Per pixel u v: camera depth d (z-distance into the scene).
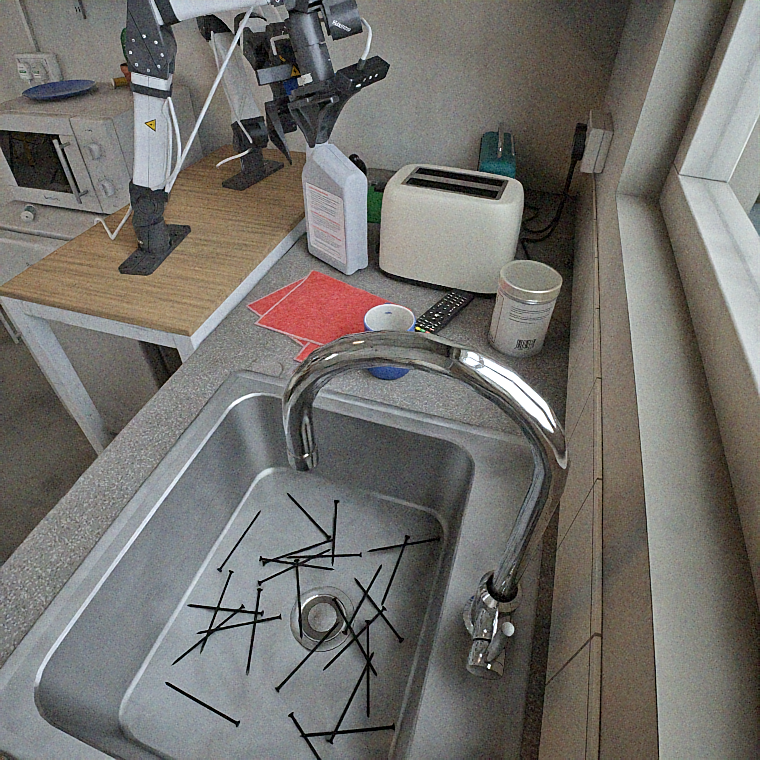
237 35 0.780
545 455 0.297
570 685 0.382
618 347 0.518
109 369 1.507
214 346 0.831
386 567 0.724
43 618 0.493
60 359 1.035
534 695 0.455
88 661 0.523
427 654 0.515
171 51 0.766
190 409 0.723
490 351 0.831
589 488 0.480
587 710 0.329
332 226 0.951
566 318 0.904
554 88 1.172
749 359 0.365
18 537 1.522
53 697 0.465
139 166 0.862
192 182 1.274
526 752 0.420
